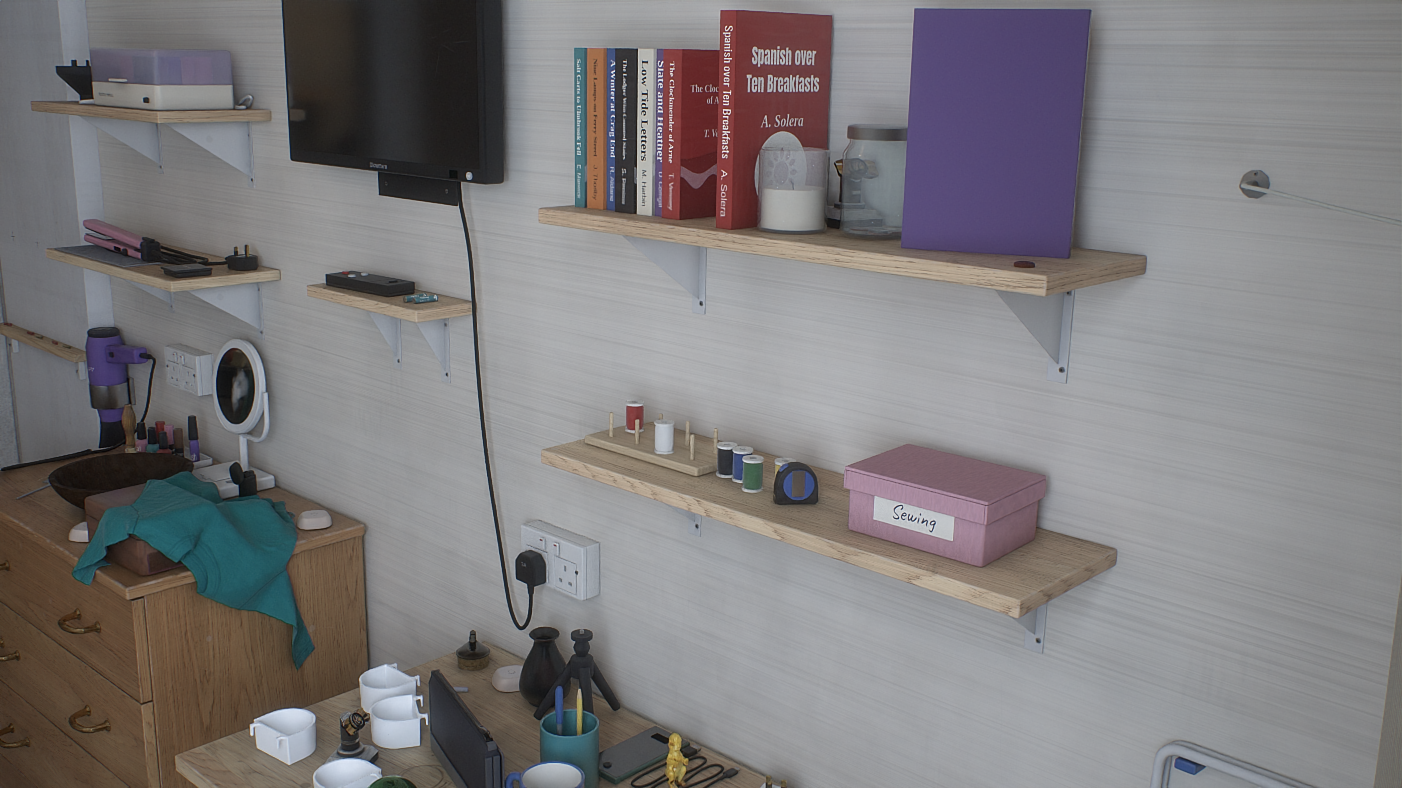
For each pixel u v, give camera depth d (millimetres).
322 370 2533
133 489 2356
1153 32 1338
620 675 2078
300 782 1830
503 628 2270
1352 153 1230
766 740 1881
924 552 1434
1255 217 1299
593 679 1991
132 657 2232
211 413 2875
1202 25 1304
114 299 3115
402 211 2270
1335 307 1262
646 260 1886
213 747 1918
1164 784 1452
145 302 3006
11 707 2704
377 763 1883
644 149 1628
